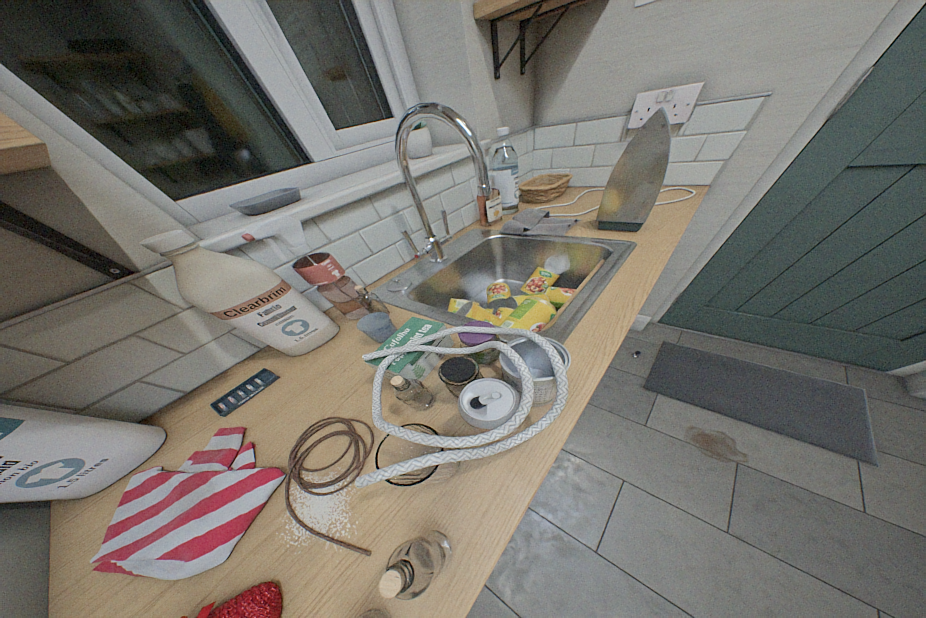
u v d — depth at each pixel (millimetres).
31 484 289
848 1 465
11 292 289
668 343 1311
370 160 685
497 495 264
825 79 539
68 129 356
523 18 620
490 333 329
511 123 787
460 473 286
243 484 300
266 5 446
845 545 716
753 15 521
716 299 1153
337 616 218
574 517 861
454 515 257
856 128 614
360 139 657
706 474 888
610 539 806
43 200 278
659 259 528
